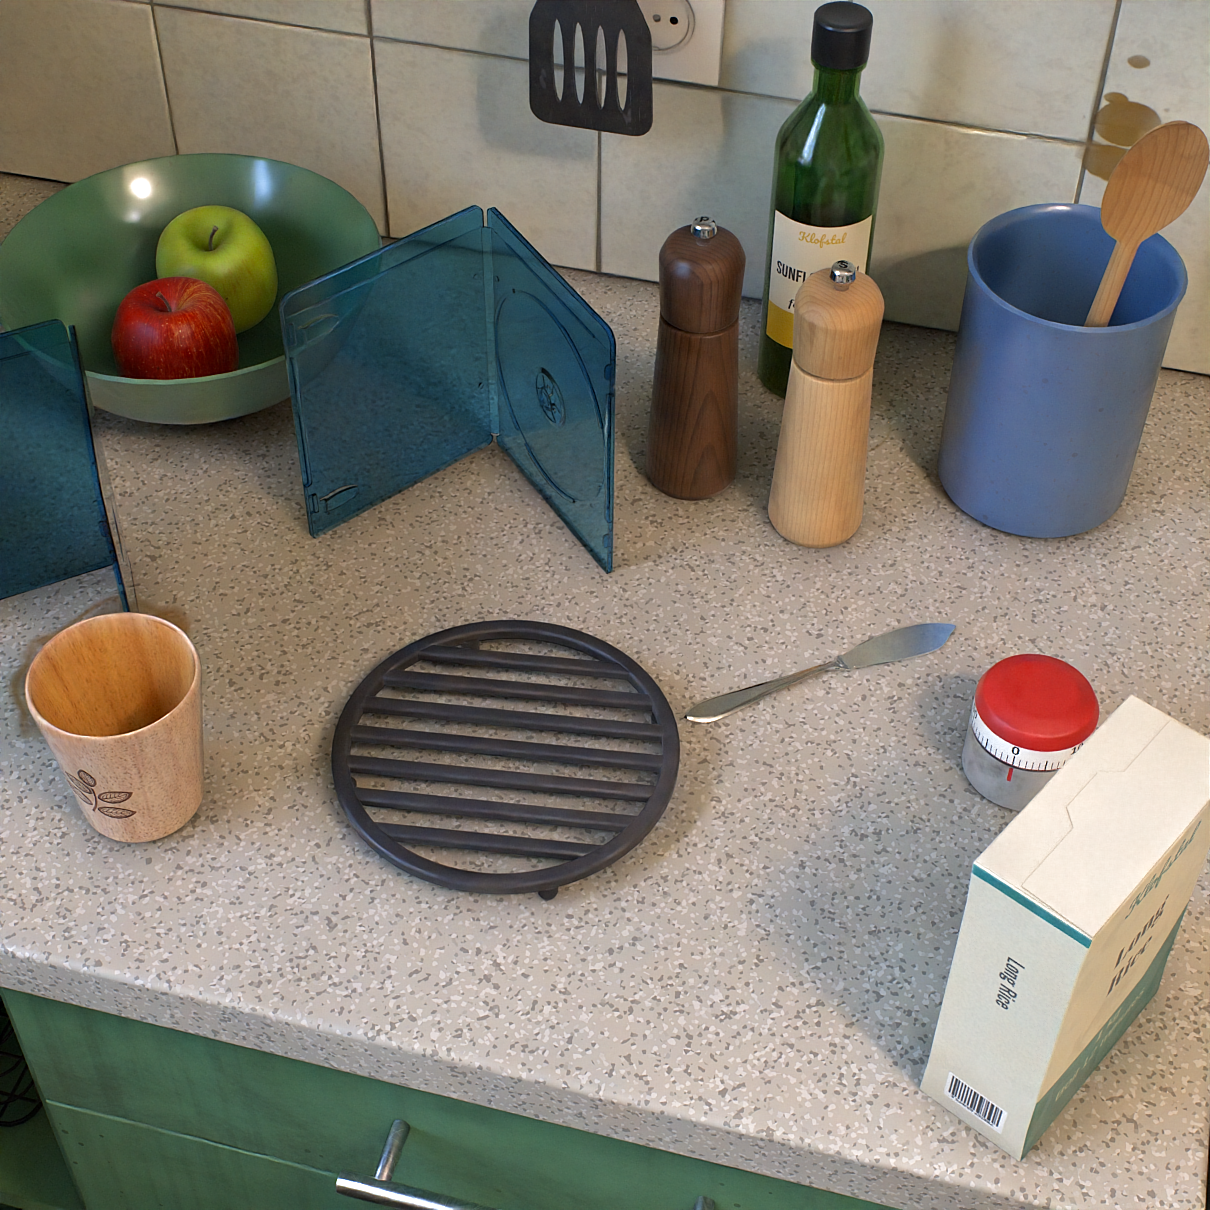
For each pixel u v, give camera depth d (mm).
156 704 977
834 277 1009
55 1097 1069
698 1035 892
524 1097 889
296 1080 982
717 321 1059
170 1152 1080
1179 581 1105
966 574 1107
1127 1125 862
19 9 1274
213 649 1058
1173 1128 862
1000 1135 848
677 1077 877
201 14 1241
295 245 1250
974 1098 846
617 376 1228
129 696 974
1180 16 1073
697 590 1095
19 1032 1025
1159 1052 889
